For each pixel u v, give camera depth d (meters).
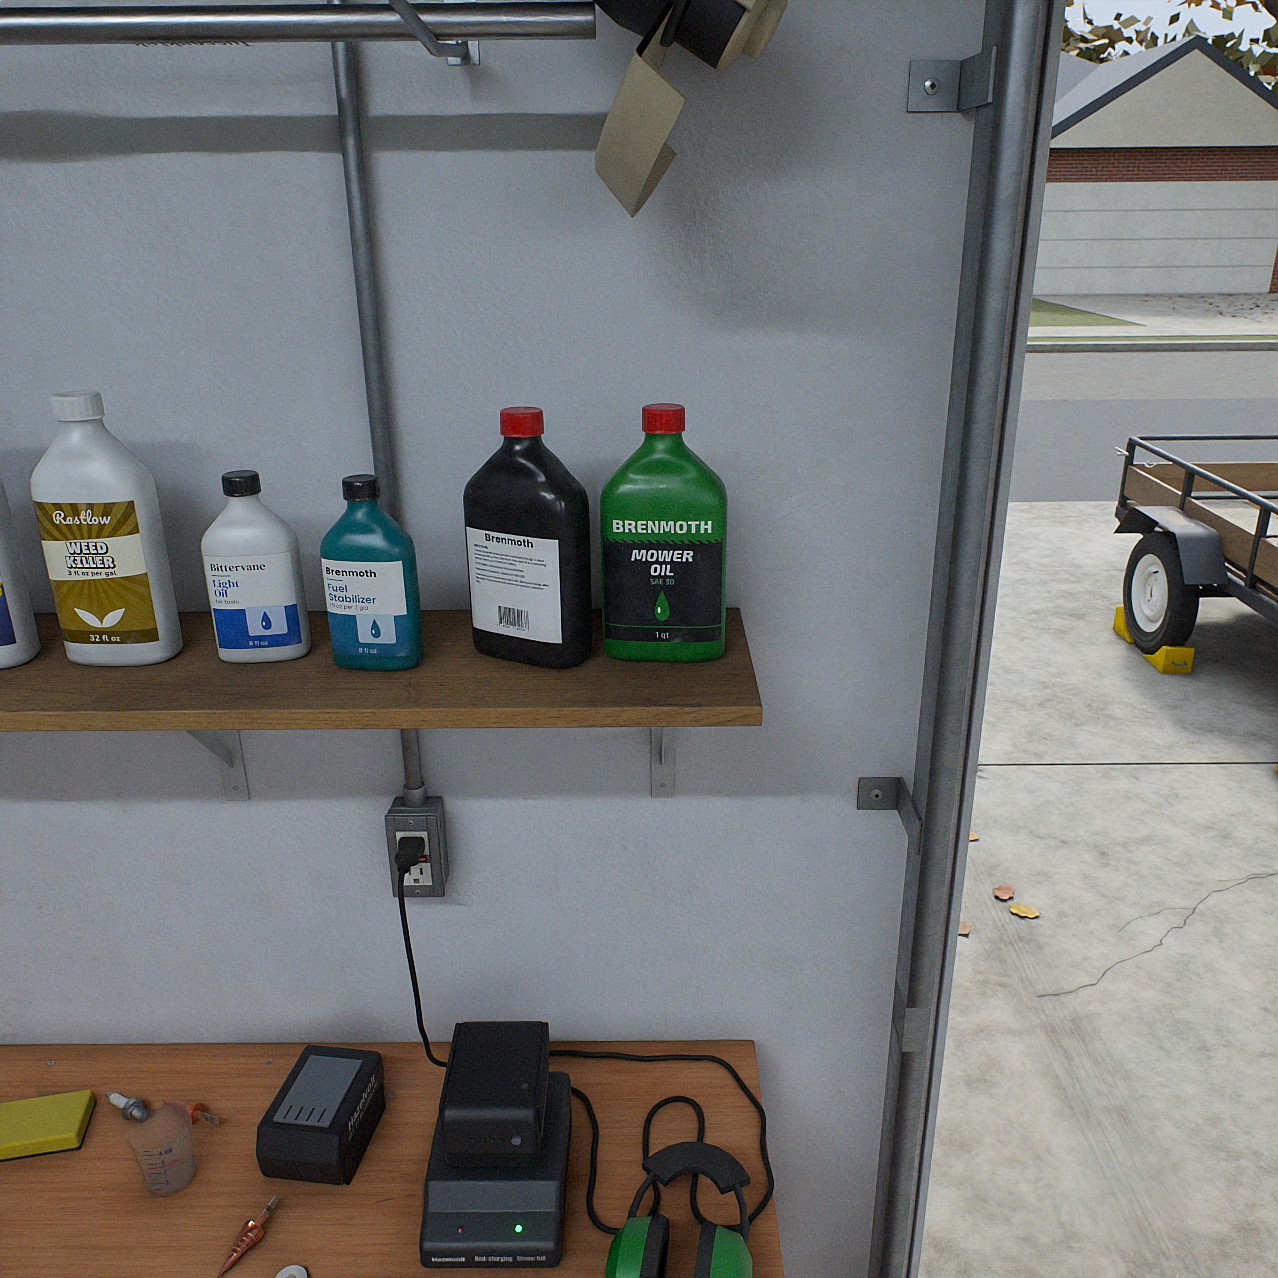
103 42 0.809
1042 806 3.500
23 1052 1.319
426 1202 1.056
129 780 1.201
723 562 0.959
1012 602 5.280
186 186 0.979
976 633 1.136
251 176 0.976
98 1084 1.270
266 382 1.043
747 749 1.186
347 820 1.219
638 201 0.896
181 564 1.110
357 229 0.969
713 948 1.282
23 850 1.234
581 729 1.178
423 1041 1.209
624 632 0.980
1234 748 3.858
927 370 1.038
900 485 1.079
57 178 0.977
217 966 1.293
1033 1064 2.455
